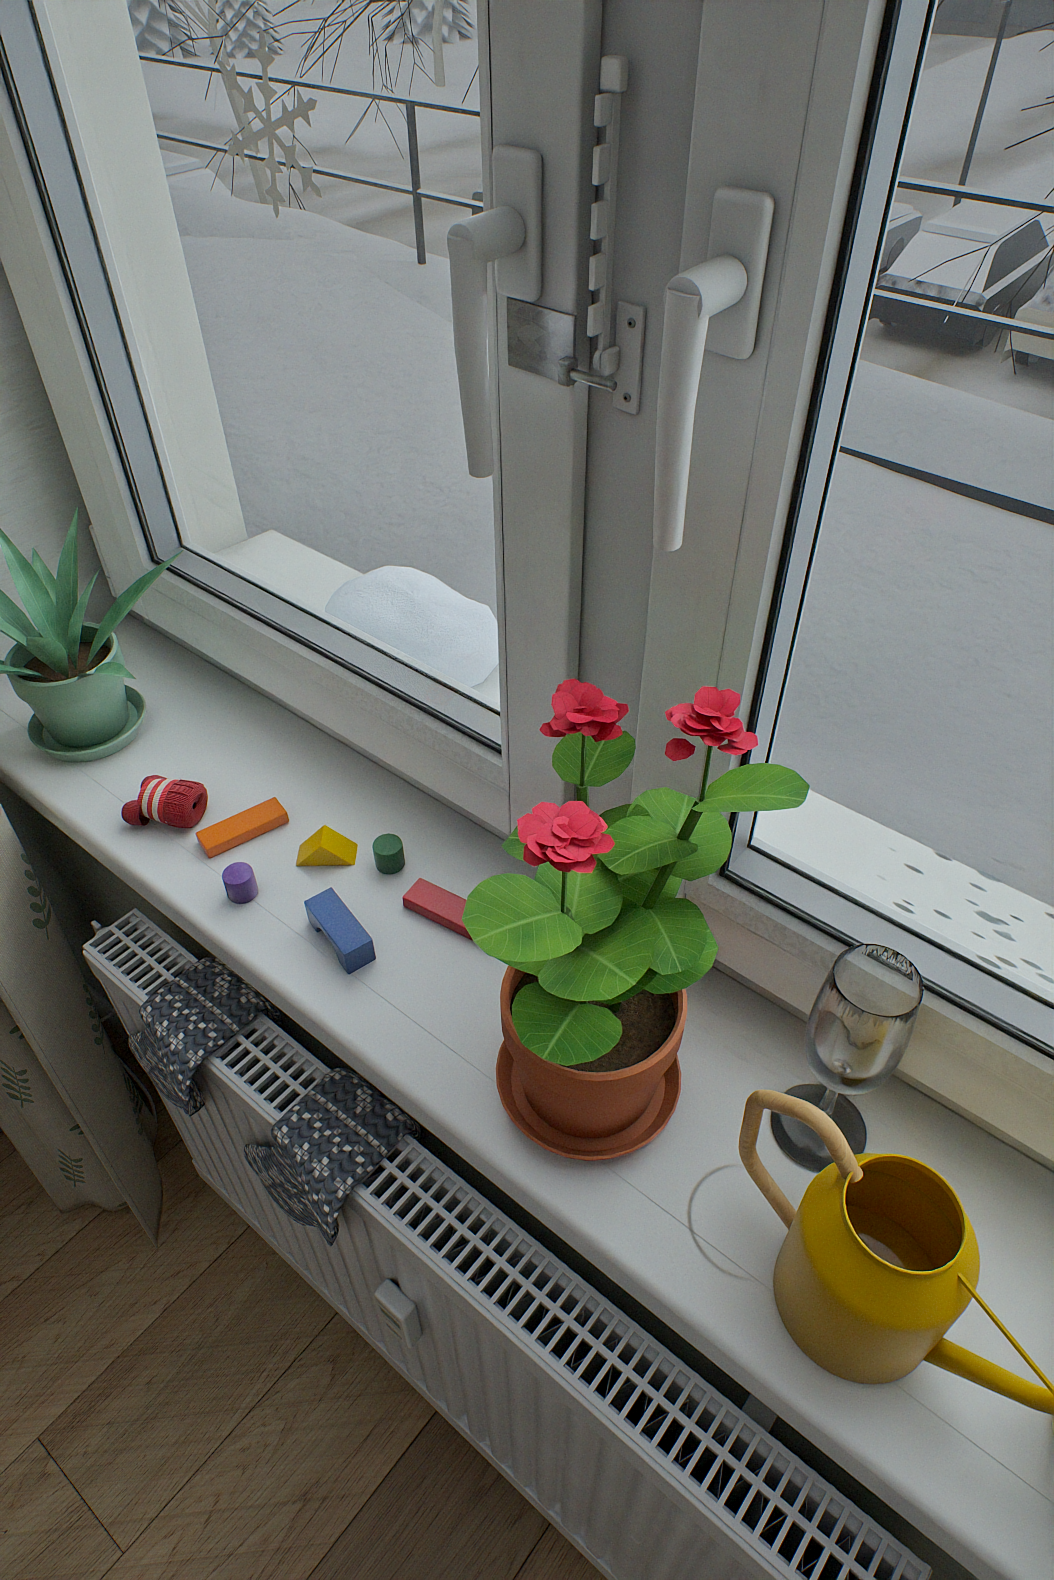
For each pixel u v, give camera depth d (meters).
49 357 0.972
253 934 0.882
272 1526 1.228
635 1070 0.651
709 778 0.699
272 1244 1.320
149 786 0.964
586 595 0.704
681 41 0.464
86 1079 1.216
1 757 1.053
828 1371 0.627
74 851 1.254
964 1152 0.732
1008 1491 0.584
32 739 1.044
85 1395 1.332
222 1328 1.390
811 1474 0.708
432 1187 0.860
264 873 0.933
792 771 0.575
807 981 0.750
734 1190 0.714
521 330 0.586
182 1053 0.946
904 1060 0.728
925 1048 0.706
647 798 0.638
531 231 0.536
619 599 0.686
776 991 0.781
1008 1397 0.565
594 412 0.612
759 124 0.443
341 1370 1.351
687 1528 0.752
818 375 0.506
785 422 0.520
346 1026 0.814
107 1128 1.279
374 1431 1.300
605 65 0.476
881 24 0.409
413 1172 0.876
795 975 0.755
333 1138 0.882
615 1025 0.639
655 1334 0.856
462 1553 1.207
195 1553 1.210
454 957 0.862
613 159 0.504
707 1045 0.798
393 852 0.913
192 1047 0.948
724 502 0.564
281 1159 0.918
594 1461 0.848
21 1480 1.265
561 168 0.516
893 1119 0.751
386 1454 1.281
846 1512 0.692
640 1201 0.709
